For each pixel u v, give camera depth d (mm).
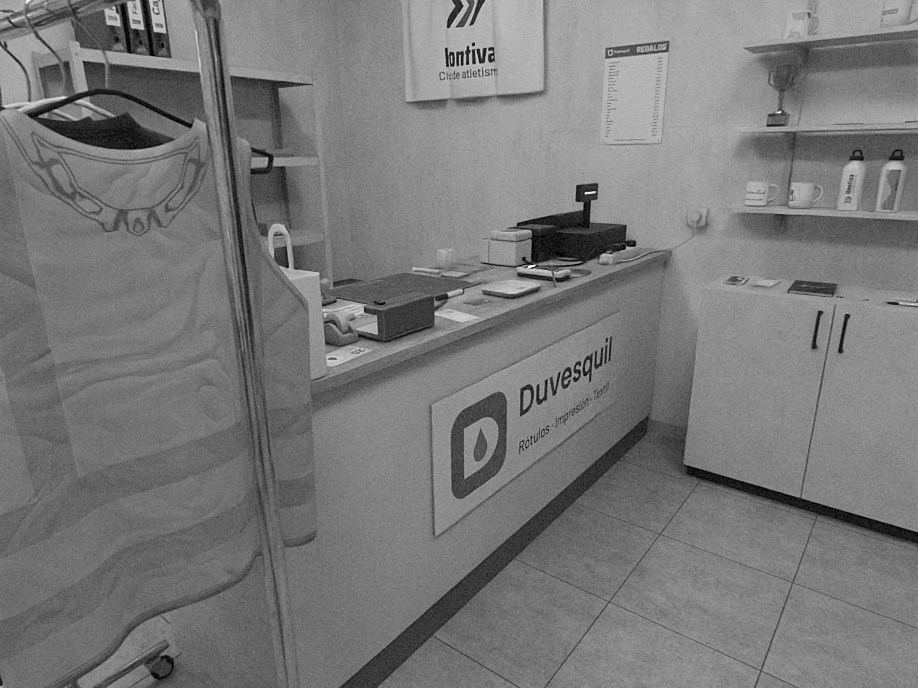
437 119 3443
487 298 1903
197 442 805
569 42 2869
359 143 3857
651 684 1638
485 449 1828
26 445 647
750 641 1778
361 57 3673
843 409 2207
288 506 960
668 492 2557
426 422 1585
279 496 951
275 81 3385
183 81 3058
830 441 2260
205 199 755
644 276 2647
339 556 1411
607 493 2554
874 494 2213
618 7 2696
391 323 1466
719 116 2555
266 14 3350
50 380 661
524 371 1934
